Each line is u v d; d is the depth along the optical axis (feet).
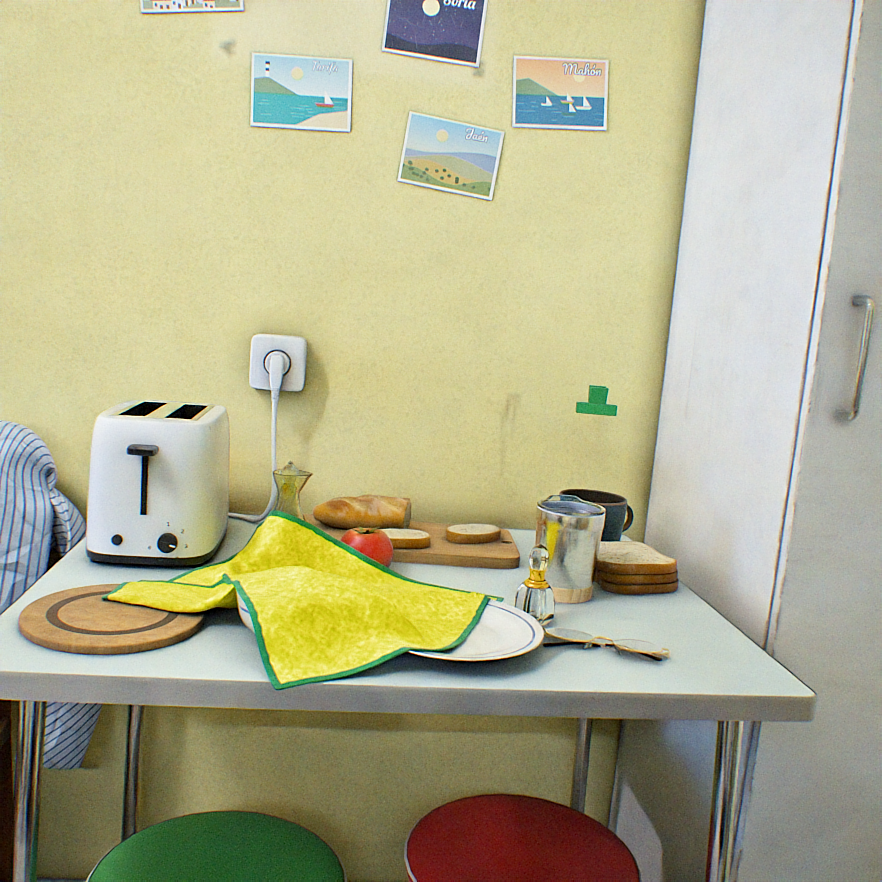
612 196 4.466
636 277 4.546
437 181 4.354
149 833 3.321
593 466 4.686
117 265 4.264
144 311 4.313
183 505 3.448
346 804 4.850
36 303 4.252
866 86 3.003
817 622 3.313
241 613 2.780
